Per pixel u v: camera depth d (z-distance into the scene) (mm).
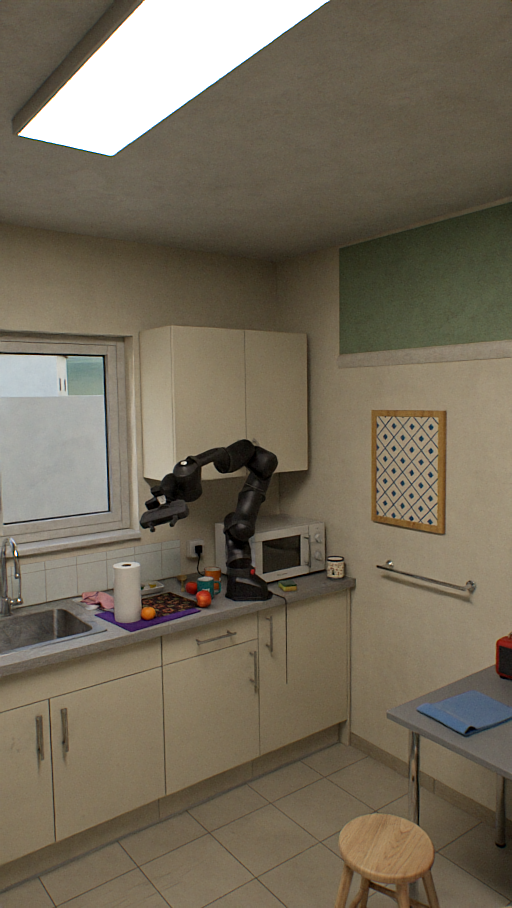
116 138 1803
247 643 2995
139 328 3206
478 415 2704
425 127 1859
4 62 1468
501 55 1469
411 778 2296
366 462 3230
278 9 1213
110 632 2614
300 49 1432
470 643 2813
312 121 1808
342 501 3385
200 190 2394
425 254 2861
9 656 2385
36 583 2979
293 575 3335
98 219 2759
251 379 3219
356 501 3304
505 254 2557
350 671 3423
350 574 3374
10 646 2804
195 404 3038
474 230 2660
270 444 3317
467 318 2714
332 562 3290
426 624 2998
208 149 2001
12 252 2826
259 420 3265
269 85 1595
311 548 3397
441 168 2198
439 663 2953
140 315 3204
